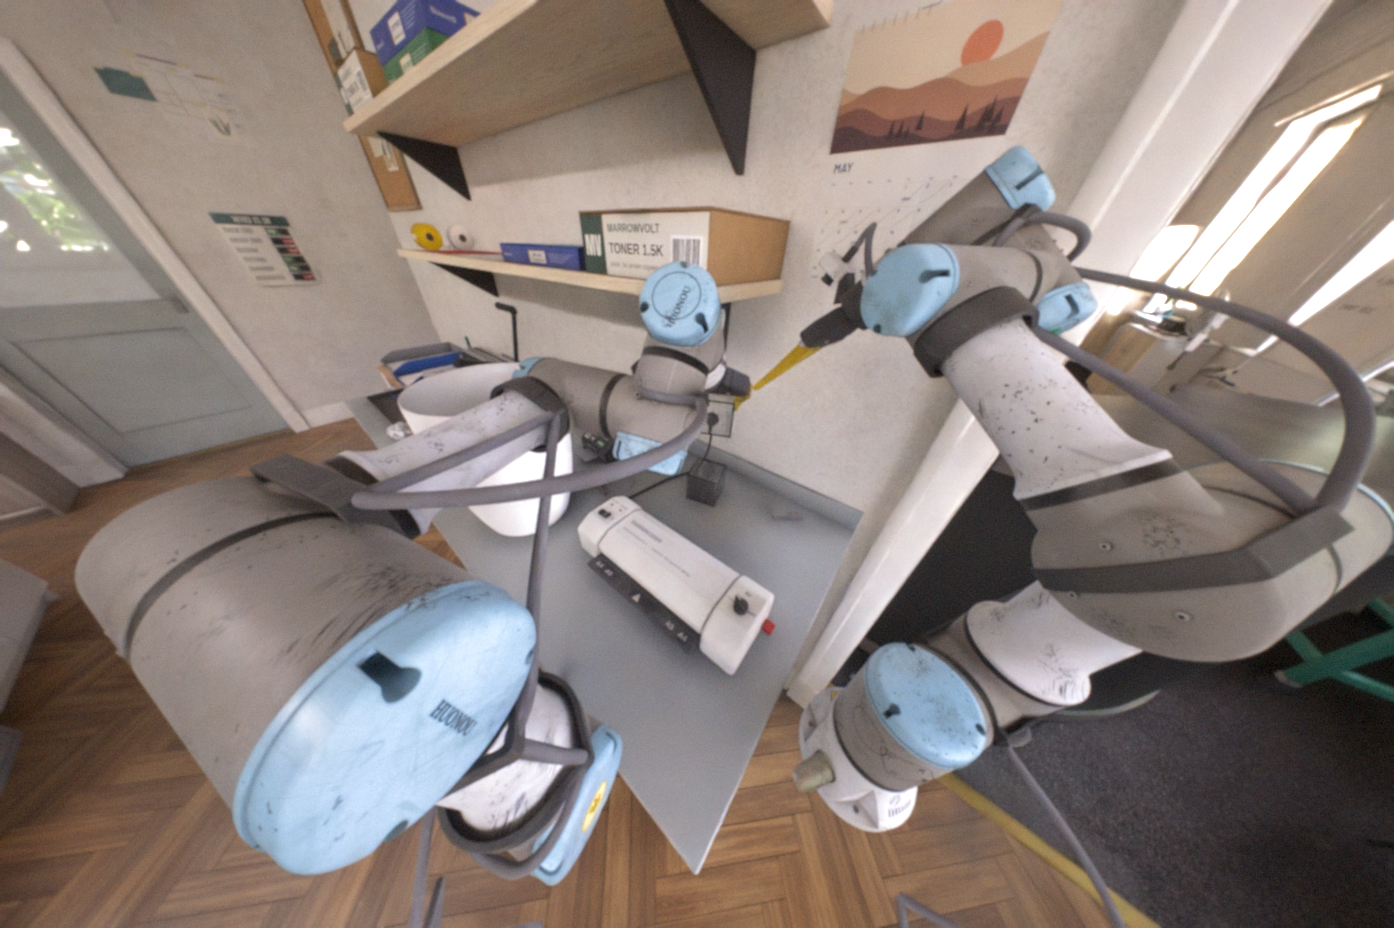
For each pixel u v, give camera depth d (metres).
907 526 0.625
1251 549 0.127
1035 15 0.323
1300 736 1.134
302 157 2.169
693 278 0.228
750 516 0.731
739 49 0.447
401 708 0.085
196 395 2.256
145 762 0.985
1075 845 0.251
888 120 0.418
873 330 0.250
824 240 0.520
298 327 2.432
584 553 0.630
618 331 0.943
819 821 0.930
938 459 0.535
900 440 0.581
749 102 0.500
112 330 1.936
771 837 0.902
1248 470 0.158
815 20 0.403
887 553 0.676
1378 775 1.052
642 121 0.628
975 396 0.209
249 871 0.825
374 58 0.748
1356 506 0.159
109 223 1.815
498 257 0.844
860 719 0.299
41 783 0.941
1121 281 0.248
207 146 1.905
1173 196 0.312
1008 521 0.785
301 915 0.774
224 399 2.355
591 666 0.463
